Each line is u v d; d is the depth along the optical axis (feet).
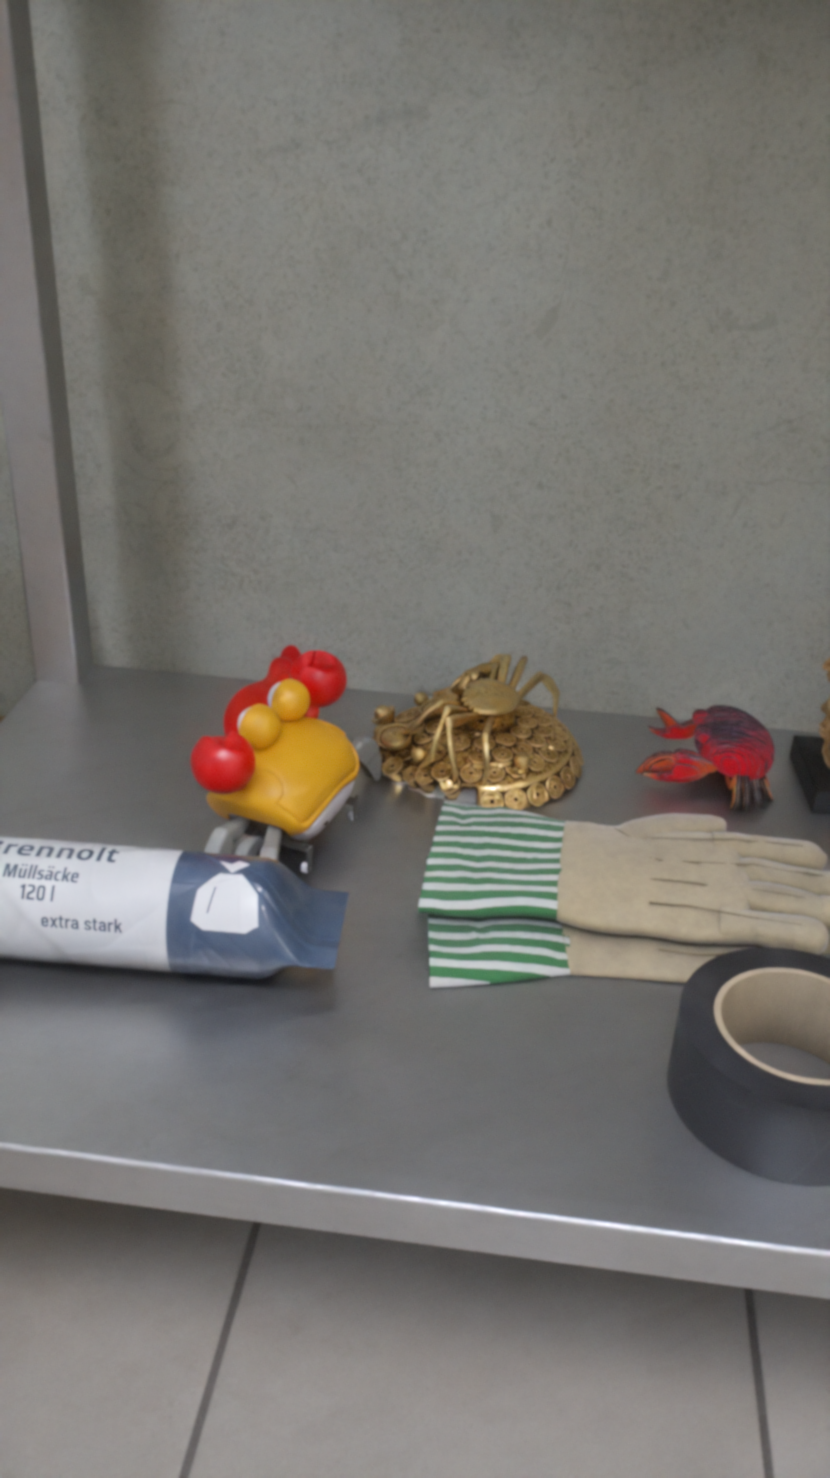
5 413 2.955
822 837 2.795
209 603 3.482
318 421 3.194
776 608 3.276
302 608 3.453
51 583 3.155
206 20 2.790
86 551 3.454
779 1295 2.552
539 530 3.257
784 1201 1.931
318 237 2.980
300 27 2.773
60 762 2.955
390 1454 2.244
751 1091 1.909
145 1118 2.029
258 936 2.203
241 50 2.810
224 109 2.873
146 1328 2.440
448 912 2.423
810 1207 1.923
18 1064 2.121
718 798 2.920
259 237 2.997
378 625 3.447
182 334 3.133
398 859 2.667
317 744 2.591
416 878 2.611
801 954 2.192
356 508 3.293
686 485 3.151
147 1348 2.404
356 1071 2.134
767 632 3.311
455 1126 2.037
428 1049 2.185
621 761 3.049
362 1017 2.248
